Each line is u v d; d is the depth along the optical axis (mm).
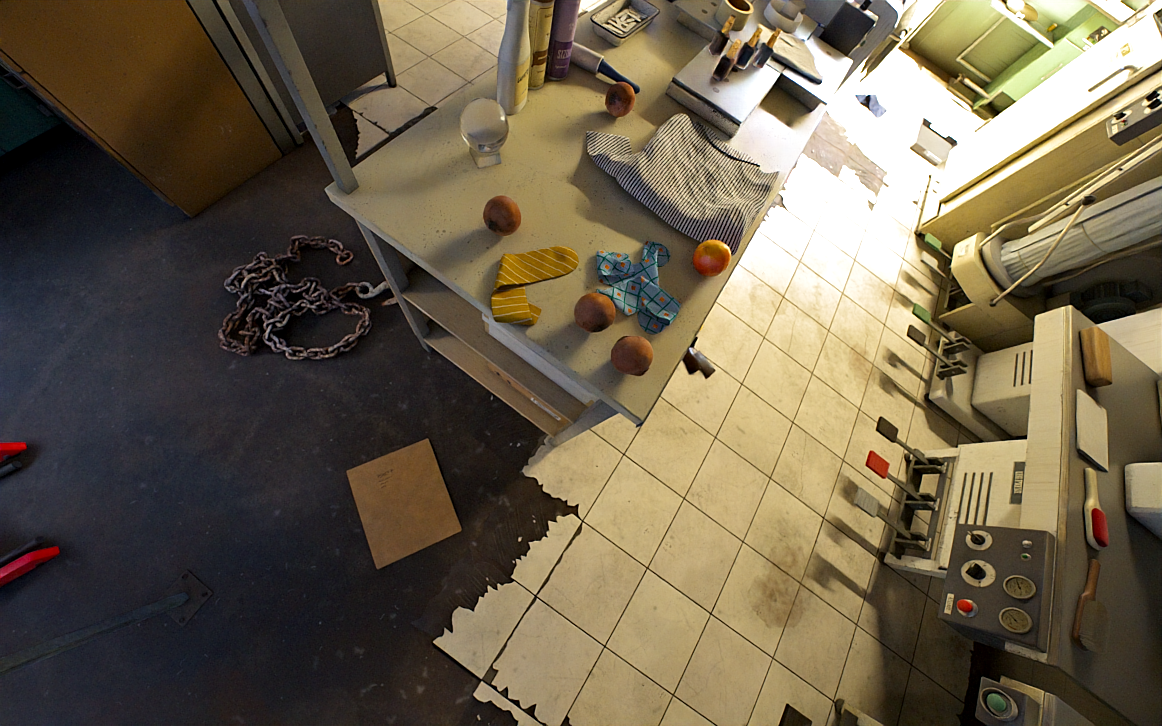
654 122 896
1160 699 754
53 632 1015
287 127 1620
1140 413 1064
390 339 1507
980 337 2048
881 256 2242
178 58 1158
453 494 1365
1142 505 886
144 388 1276
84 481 1152
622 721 1221
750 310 1894
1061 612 782
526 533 1372
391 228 668
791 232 2147
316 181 1681
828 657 1409
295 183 1658
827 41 1185
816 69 1042
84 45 964
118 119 1125
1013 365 1751
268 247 1536
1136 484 919
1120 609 812
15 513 1086
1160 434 1052
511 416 1503
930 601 1563
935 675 1460
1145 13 1599
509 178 754
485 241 695
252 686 1072
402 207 687
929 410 1914
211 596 1125
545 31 738
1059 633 764
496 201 640
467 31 2220
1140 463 938
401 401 1437
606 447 1526
